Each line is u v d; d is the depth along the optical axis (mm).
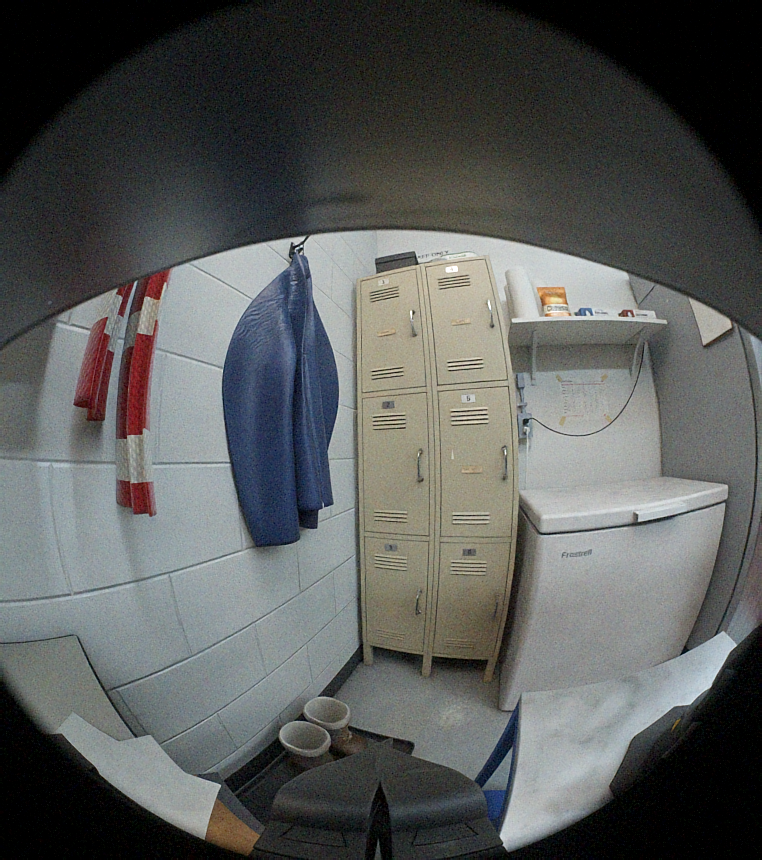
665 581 405
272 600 613
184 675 316
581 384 1084
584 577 554
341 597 947
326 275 970
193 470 461
